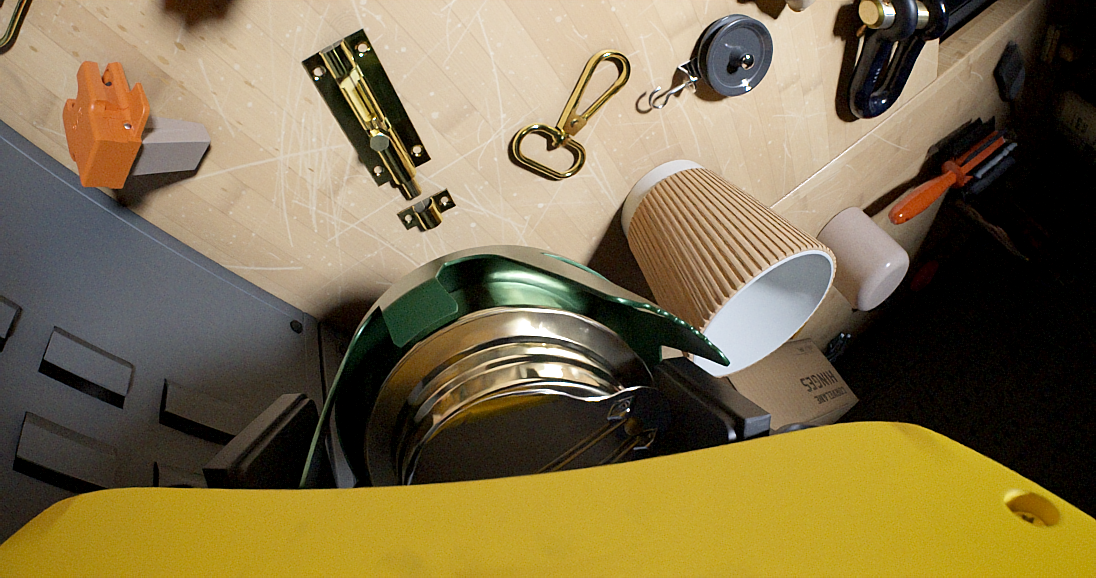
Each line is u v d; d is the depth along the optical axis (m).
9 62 0.088
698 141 0.277
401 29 0.171
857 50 0.258
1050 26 0.292
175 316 0.167
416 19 0.170
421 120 0.207
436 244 0.264
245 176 0.188
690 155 0.283
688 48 0.224
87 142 0.104
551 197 0.270
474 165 0.236
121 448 0.112
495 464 0.089
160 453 0.127
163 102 0.145
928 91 0.316
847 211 0.397
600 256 0.323
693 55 0.229
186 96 0.149
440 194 0.240
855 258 0.378
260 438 0.073
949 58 0.307
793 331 0.270
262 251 0.221
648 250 0.265
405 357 0.097
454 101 0.206
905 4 0.193
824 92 0.279
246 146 0.179
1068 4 0.275
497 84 0.207
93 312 0.126
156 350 0.149
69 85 0.114
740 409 0.072
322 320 0.271
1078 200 0.526
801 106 0.283
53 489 0.080
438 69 0.191
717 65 0.228
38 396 0.090
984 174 0.353
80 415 0.103
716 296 0.213
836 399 0.518
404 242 0.255
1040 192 0.589
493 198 0.256
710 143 0.281
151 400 0.135
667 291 0.247
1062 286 0.346
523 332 0.103
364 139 0.201
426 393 0.096
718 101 0.258
